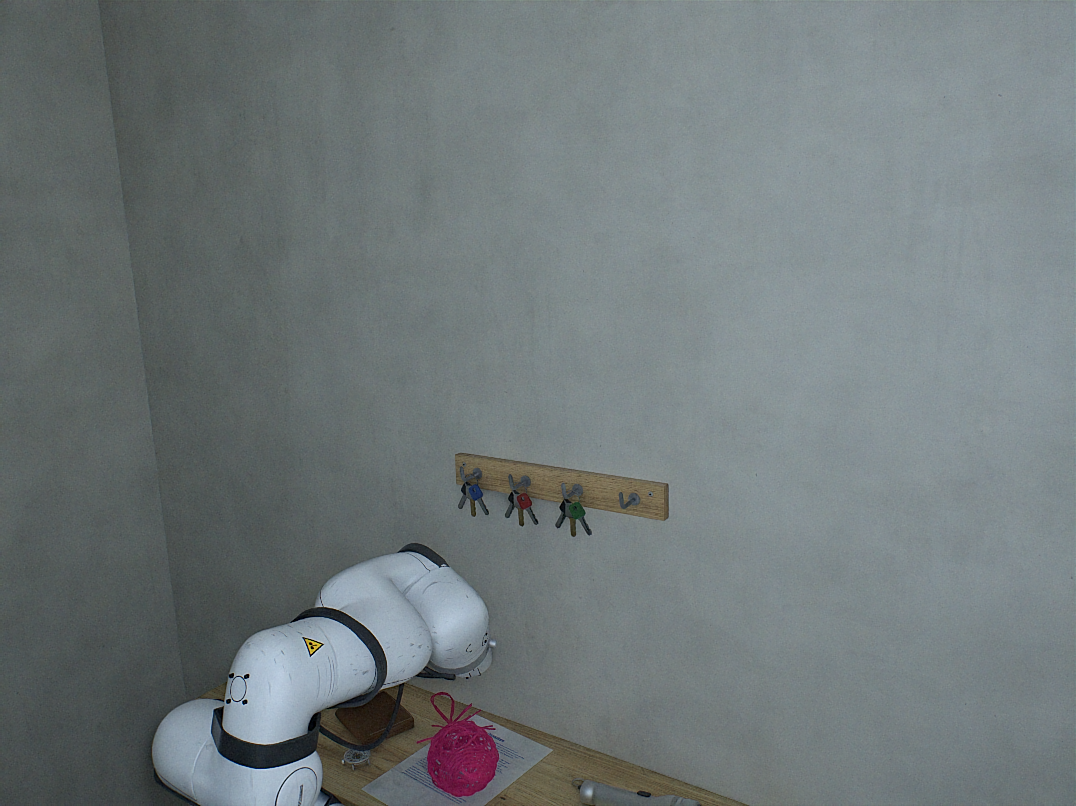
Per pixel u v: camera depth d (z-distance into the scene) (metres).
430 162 1.245
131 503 1.760
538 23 1.104
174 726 0.720
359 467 1.450
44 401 1.594
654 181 1.055
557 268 1.157
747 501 1.065
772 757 1.111
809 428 1.004
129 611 1.776
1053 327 0.847
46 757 1.653
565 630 1.265
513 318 1.213
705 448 1.083
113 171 1.670
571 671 1.273
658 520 1.141
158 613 1.833
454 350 1.285
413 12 1.212
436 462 1.348
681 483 1.112
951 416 0.915
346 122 1.322
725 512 1.084
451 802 1.166
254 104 1.430
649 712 1.208
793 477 1.026
